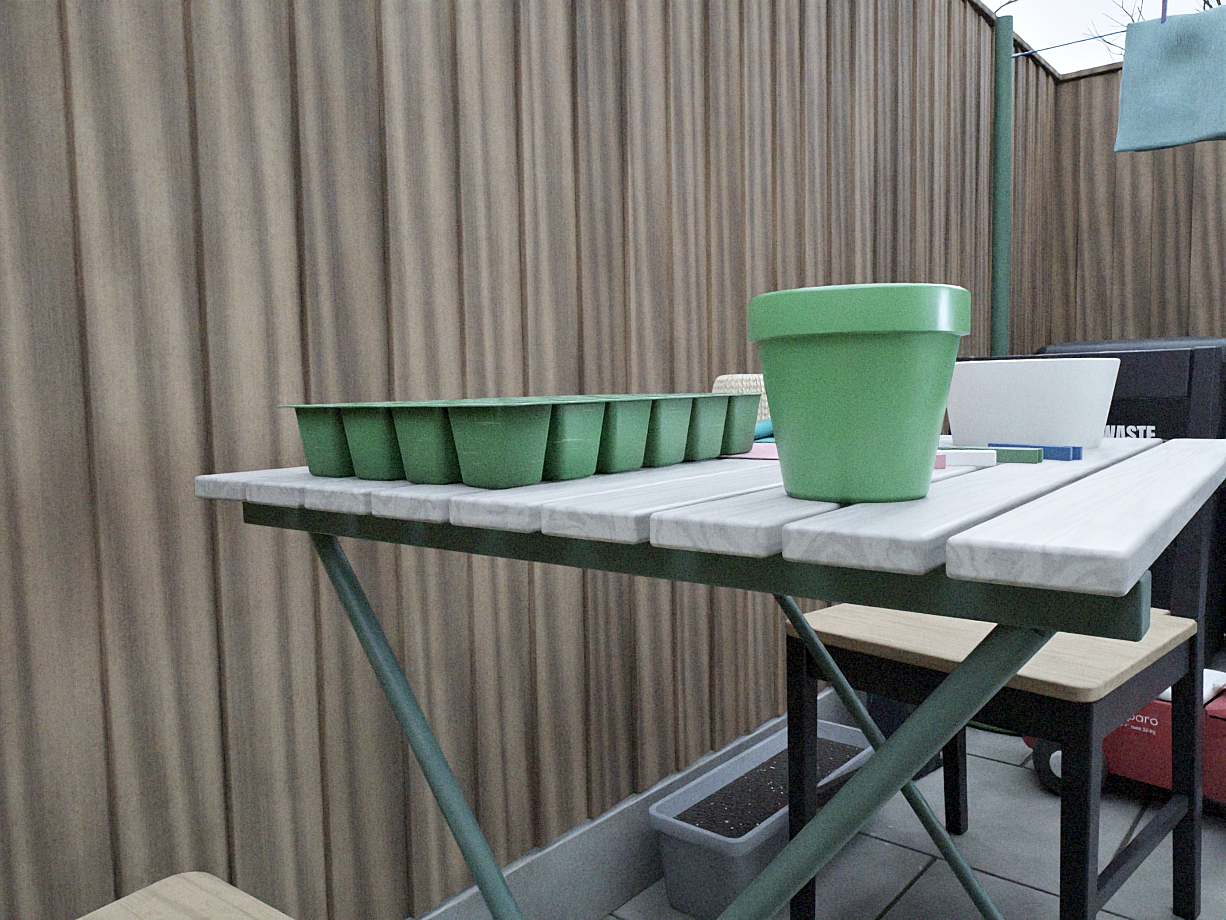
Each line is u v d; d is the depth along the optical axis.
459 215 1.095
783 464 0.466
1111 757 1.676
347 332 0.983
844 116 1.845
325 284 0.958
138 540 0.825
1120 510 0.399
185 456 0.859
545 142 1.200
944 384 0.439
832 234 1.813
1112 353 1.353
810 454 0.444
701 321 1.493
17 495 0.751
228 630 0.890
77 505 0.790
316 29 0.940
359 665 1.010
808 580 0.414
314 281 0.947
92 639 0.803
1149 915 1.328
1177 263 2.796
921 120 2.133
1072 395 0.762
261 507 0.679
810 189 1.741
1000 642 0.369
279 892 0.947
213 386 0.869
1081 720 0.987
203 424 0.873
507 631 1.183
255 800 0.920
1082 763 0.990
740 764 1.546
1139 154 2.839
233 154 0.879
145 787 0.837
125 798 0.823
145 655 0.834
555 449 0.568
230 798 0.901
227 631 0.889
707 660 1.545
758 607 1.656
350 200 0.981
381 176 1.014
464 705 1.134
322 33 0.946
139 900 0.590
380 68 1.003
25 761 0.763
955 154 2.306
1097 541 0.322
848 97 1.859
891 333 0.417
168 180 0.838
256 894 0.925
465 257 1.099
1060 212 2.995
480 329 1.124
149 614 0.835
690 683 1.500
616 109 1.313
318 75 0.943
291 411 0.941
